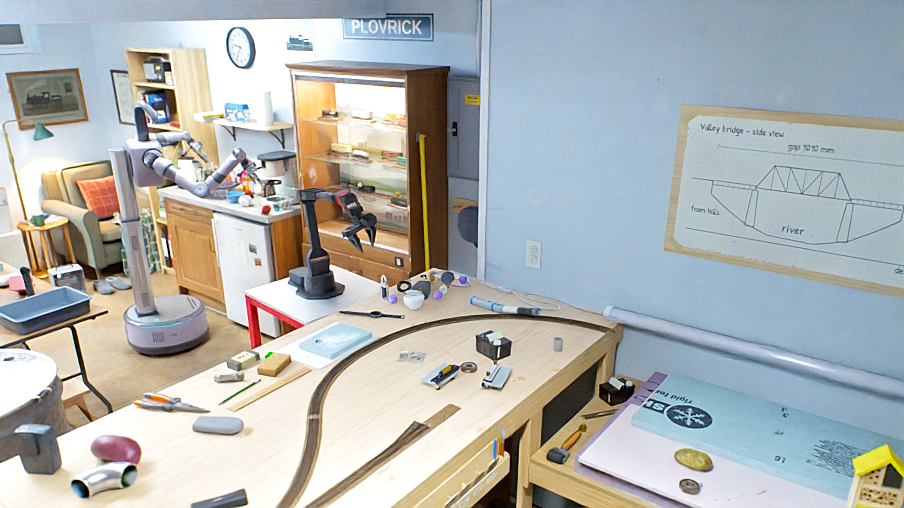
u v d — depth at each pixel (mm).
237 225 4619
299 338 2451
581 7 2342
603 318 2590
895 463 1636
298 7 3554
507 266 2868
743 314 2335
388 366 2257
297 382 2162
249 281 4737
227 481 1708
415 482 1703
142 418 1973
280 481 1708
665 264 2447
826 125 2010
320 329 2509
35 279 3860
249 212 4499
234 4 3256
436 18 3870
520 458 2219
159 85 5193
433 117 3916
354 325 2551
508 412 2002
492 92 2653
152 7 2947
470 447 1867
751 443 2087
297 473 1726
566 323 2557
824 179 2056
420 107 3805
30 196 5954
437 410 2009
